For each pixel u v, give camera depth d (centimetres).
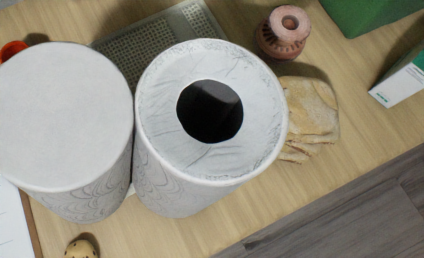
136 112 32.9
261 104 33.6
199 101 47.5
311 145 56.7
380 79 65.0
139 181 47.3
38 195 33.2
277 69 66.3
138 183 49.4
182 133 33.1
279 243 140.5
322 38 68.2
